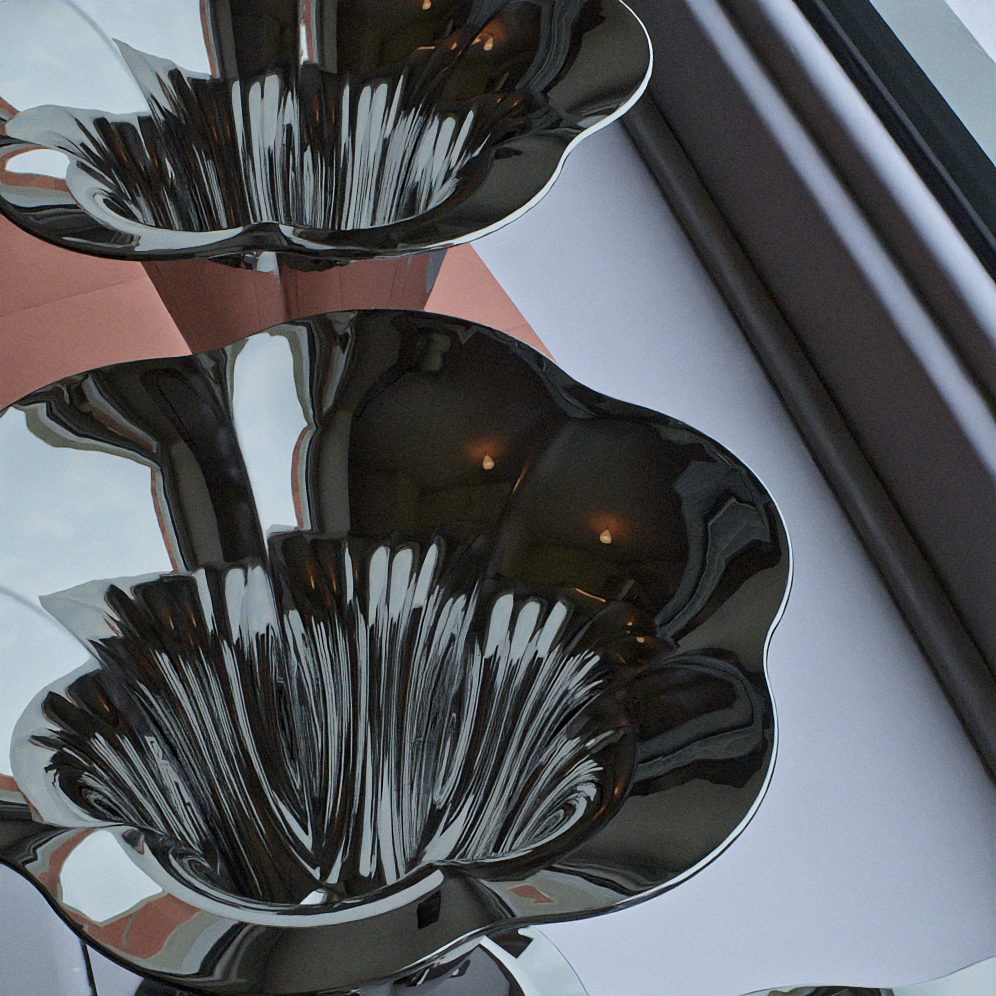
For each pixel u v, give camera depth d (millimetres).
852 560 421
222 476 310
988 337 390
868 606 414
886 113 428
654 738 275
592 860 260
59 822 264
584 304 471
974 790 385
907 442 414
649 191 496
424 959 248
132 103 384
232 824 328
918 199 412
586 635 301
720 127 474
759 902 371
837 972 361
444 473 312
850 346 431
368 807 336
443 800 328
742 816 260
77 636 294
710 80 474
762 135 452
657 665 282
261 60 397
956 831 380
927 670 403
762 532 291
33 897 372
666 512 298
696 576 291
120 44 383
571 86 363
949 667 398
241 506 310
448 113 385
